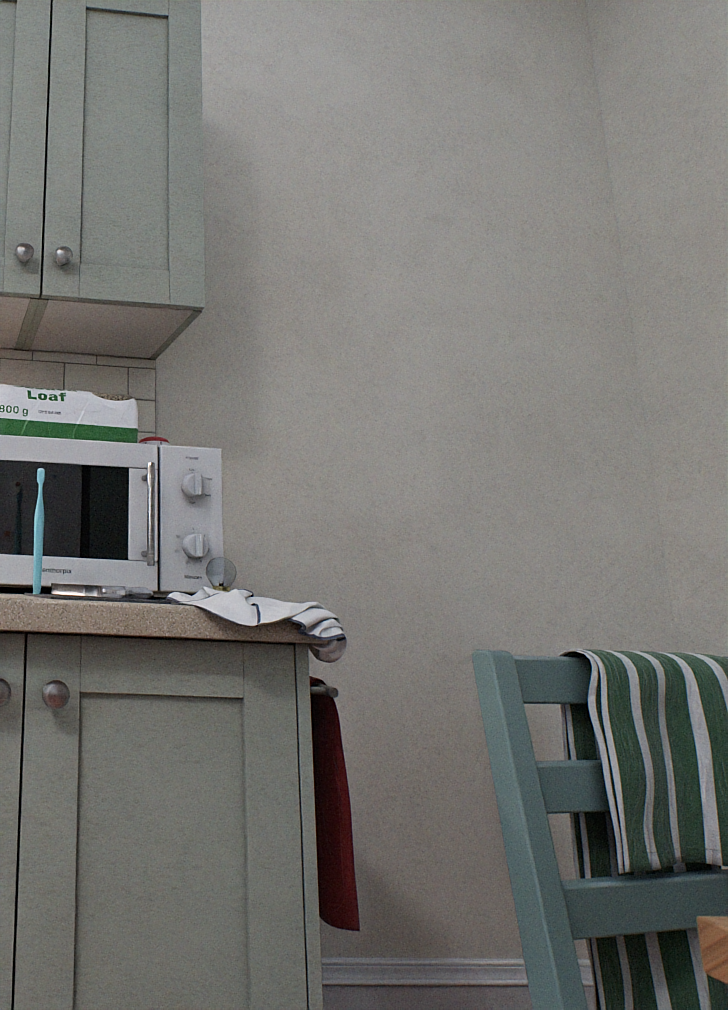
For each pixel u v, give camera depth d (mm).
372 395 1637
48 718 852
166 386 1598
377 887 1425
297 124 1766
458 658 1532
